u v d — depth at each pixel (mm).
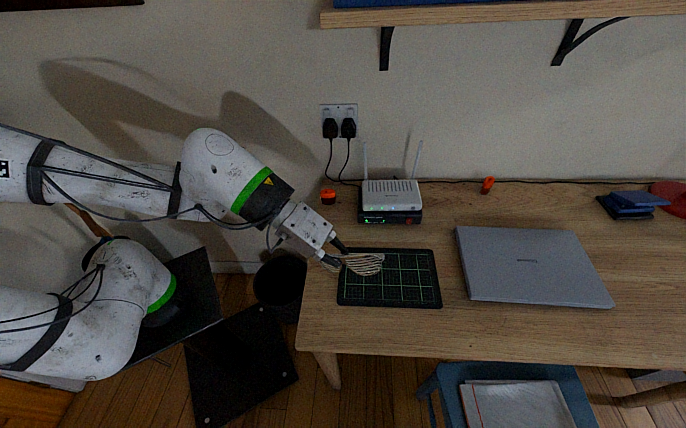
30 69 806
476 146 910
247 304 1517
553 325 653
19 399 1056
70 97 866
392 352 633
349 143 931
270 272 1389
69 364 486
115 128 943
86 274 606
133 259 656
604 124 826
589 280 696
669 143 860
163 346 741
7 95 874
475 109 815
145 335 763
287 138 931
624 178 971
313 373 1278
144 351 735
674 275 719
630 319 653
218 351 1060
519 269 726
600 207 881
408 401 1189
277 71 767
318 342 655
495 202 918
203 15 677
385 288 733
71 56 771
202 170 446
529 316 670
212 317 787
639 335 629
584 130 844
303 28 685
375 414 1165
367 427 1138
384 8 413
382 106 826
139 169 502
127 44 738
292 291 1549
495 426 752
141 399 1245
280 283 1489
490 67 726
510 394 794
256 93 819
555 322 657
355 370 1277
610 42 668
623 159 913
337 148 949
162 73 791
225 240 1421
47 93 860
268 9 660
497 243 782
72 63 785
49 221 1150
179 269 899
